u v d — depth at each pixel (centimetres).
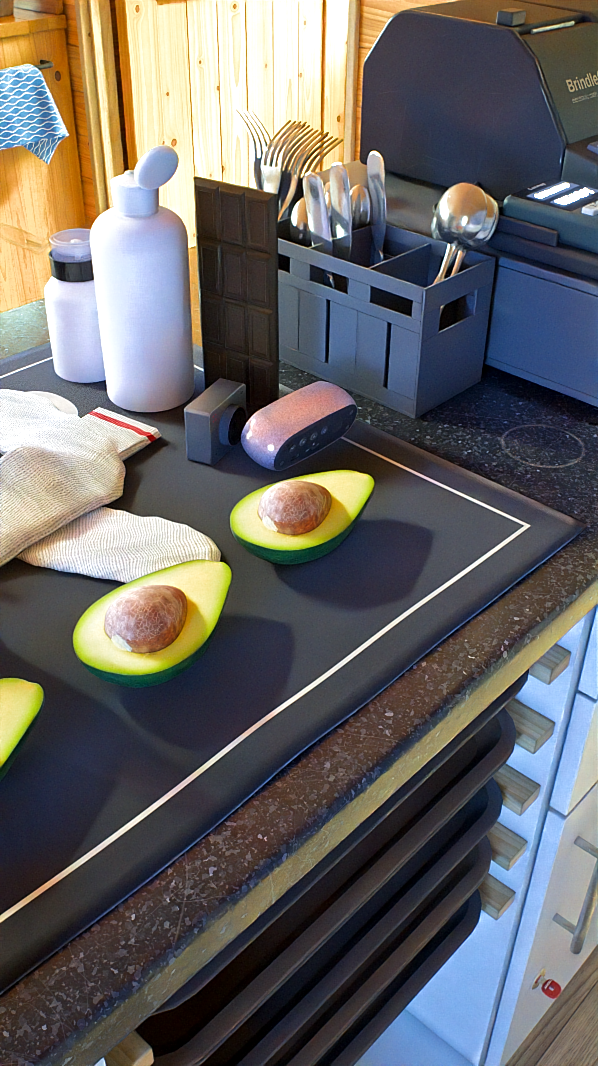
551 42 83.2
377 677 55.3
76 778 49.3
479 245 78.7
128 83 253.5
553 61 82.5
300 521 60.8
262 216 70.1
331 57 301.3
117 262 71.6
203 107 274.7
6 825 46.9
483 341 82.3
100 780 49.2
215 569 58.3
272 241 70.9
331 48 299.7
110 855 45.7
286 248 80.9
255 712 52.9
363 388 81.7
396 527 66.8
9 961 41.3
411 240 83.1
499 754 77.9
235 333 76.9
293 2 282.7
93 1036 40.2
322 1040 75.0
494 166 87.4
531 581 62.8
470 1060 116.2
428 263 82.8
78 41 243.9
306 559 61.1
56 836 46.5
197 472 72.0
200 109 274.2
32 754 50.5
